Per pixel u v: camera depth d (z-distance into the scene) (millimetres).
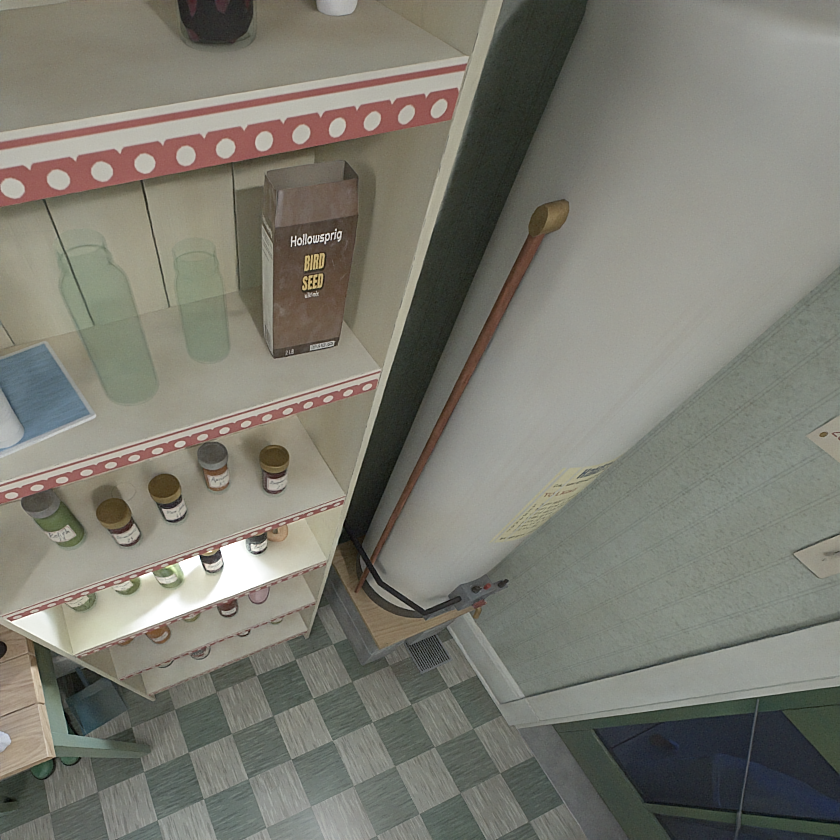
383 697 1805
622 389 568
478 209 741
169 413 557
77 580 792
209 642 1398
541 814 1621
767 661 832
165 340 618
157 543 826
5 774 857
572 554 1181
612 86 399
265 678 1837
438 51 335
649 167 403
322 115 328
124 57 327
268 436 944
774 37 317
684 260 435
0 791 1647
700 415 800
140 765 1688
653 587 1004
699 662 954
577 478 750
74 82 307
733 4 323
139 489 881
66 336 621
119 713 1770
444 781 1668
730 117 355
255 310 648
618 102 398
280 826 1600
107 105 291
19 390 568
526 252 503
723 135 363
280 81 309
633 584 1047
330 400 612
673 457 866
